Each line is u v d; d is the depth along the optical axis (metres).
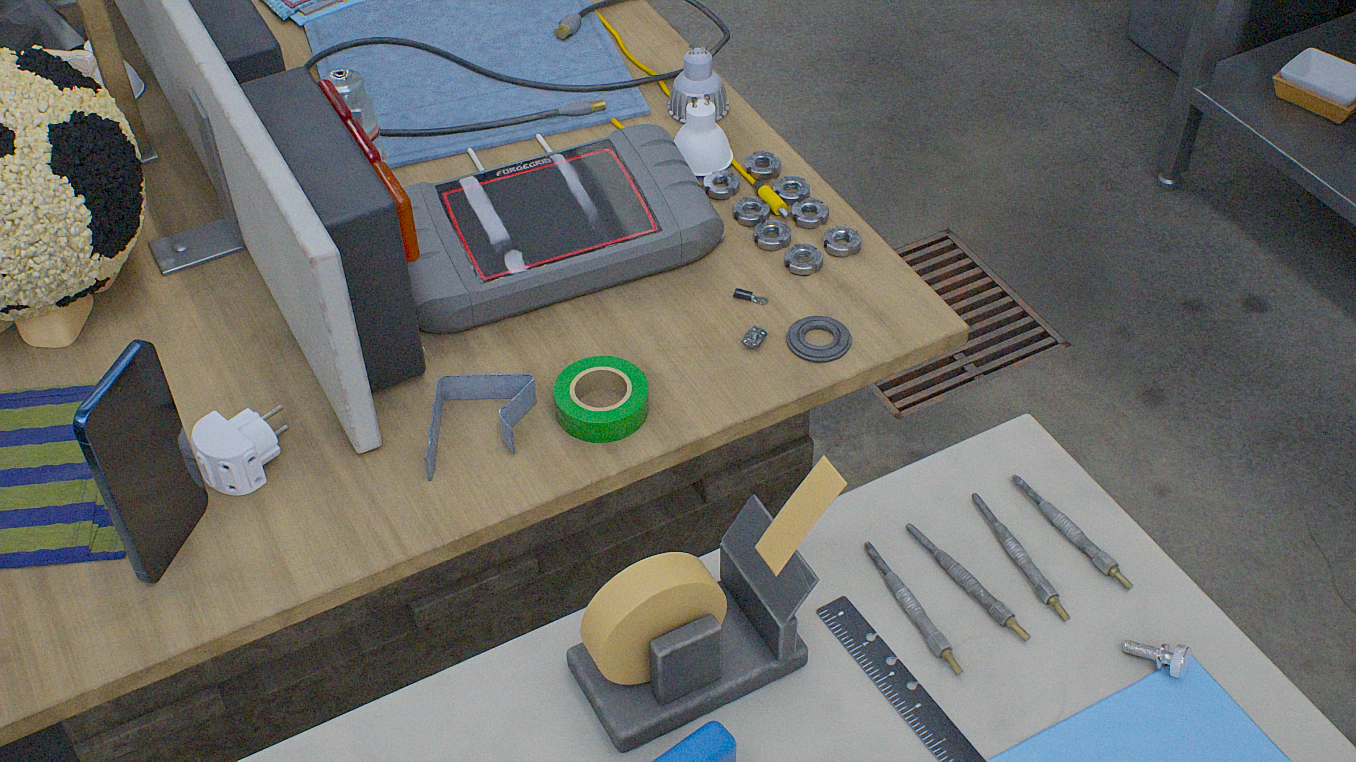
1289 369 2.163
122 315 1.092
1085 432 2.084
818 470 0.851
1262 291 2.277
